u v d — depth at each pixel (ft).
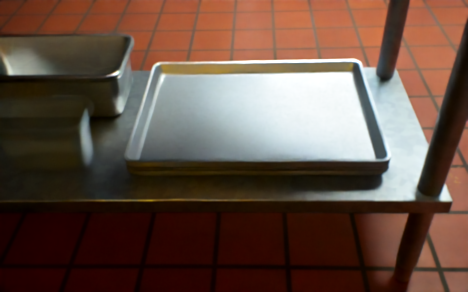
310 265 3.224
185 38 5.791
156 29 5.997
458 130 2.276
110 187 2.699
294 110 3.076
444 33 5.639
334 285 3.102
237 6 6.438
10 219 3.639
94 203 2.640
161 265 3.265
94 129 3.117
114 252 3.365
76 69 3.500
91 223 3.578
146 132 2.951
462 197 3.652
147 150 2.819
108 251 3.374
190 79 3.407
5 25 6.211
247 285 3.122
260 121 2.999
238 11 6.319
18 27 6.153
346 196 2.583
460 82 2.118
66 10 6.505
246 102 3.164
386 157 2.583
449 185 3.753
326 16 6.106
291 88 3.273
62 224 3.582
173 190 2.662
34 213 3.677
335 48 5.472
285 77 3.383
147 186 2.694
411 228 2.768
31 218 3.639
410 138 2.937
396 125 3.040
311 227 3.472
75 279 3.208
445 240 3.350
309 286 3.102
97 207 2.660
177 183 2.704
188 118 3.049
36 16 6.388
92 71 3.505
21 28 6.128
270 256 3.289
